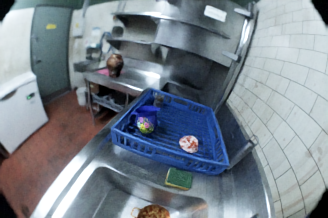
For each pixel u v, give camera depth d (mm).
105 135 413
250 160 303
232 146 469
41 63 995
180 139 519
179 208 394
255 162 272
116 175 336
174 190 304
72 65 1794
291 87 194
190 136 517
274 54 287
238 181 306
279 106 252
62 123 1227
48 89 1365
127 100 1036
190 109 792
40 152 684
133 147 401
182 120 676
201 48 636
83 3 1016
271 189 151
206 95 1087
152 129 457
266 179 192
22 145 528
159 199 375
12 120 378
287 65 209
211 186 332
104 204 343
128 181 334
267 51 340
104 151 367
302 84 138
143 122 432
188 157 343
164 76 1455
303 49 102
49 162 678
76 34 1306
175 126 624
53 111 1324
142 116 427
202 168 368
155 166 377
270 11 225
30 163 475
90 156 312
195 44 633
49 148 811
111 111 1863
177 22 581
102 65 1632
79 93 1556
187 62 1286
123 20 1095
